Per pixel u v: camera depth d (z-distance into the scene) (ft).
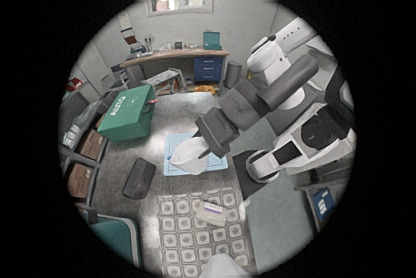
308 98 2.497
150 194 0.844
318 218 1.702
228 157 1.135
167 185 0.918
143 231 0.619
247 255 0.526
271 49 0.310
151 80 2.641
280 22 3.112
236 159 3.222
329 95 0.528
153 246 0.549
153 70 5.679
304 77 0.261
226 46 5.085
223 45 5.017
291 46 0.628
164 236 0.619
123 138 1.143
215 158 1.111
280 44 0.672
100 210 0.632
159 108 1.606
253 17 3.451
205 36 4.077
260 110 0.456
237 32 4.304
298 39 0.533
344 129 0.486
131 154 1.085
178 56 3.766
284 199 2.784
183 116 1.500
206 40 4.232
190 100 1.748
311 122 0.864
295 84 0.285
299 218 2.267
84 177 2.197
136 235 0.528
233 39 4.693
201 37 4.467
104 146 3.480
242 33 4.350
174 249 0.557
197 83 6.157
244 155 3.314
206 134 0.664
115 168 0.952
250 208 2.711
